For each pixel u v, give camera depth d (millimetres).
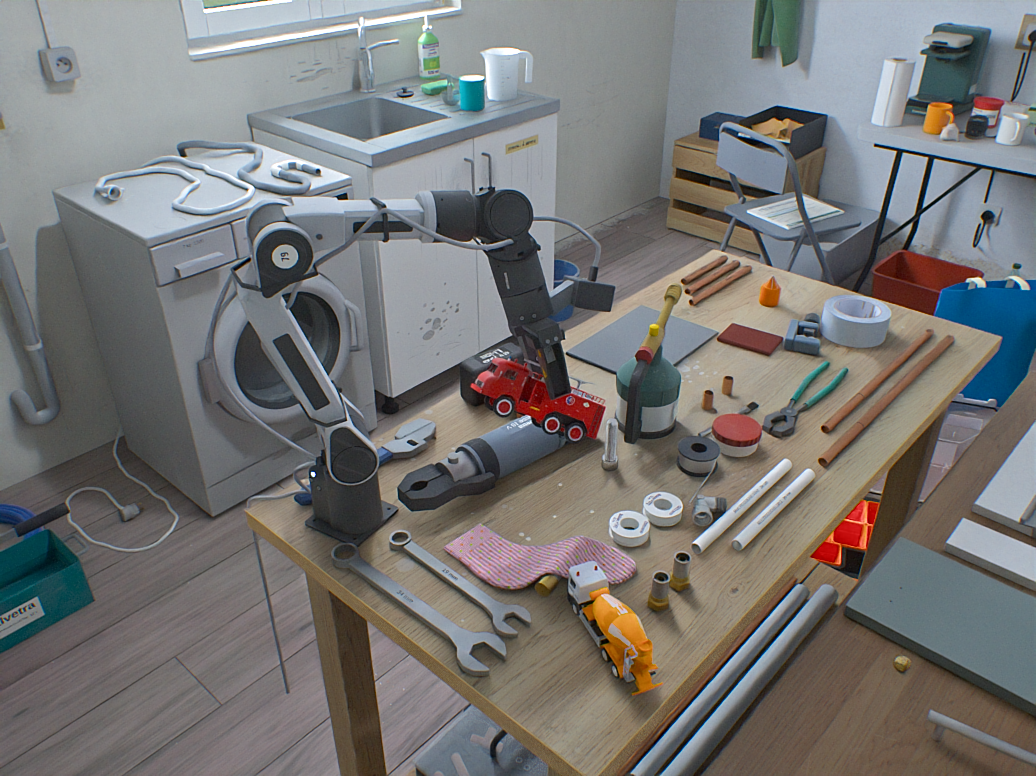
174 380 2242
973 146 3028
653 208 4544
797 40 3812
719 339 1577
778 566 1095
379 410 2946
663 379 1286
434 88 2926
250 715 1925
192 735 1884
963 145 3039
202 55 2556
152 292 2110
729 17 4051
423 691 1977
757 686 1683
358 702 1381
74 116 2369
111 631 2130
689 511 1184
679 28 4243
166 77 2514
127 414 2608
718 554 1113
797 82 3955
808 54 3873
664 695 931
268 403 2424
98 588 2252
